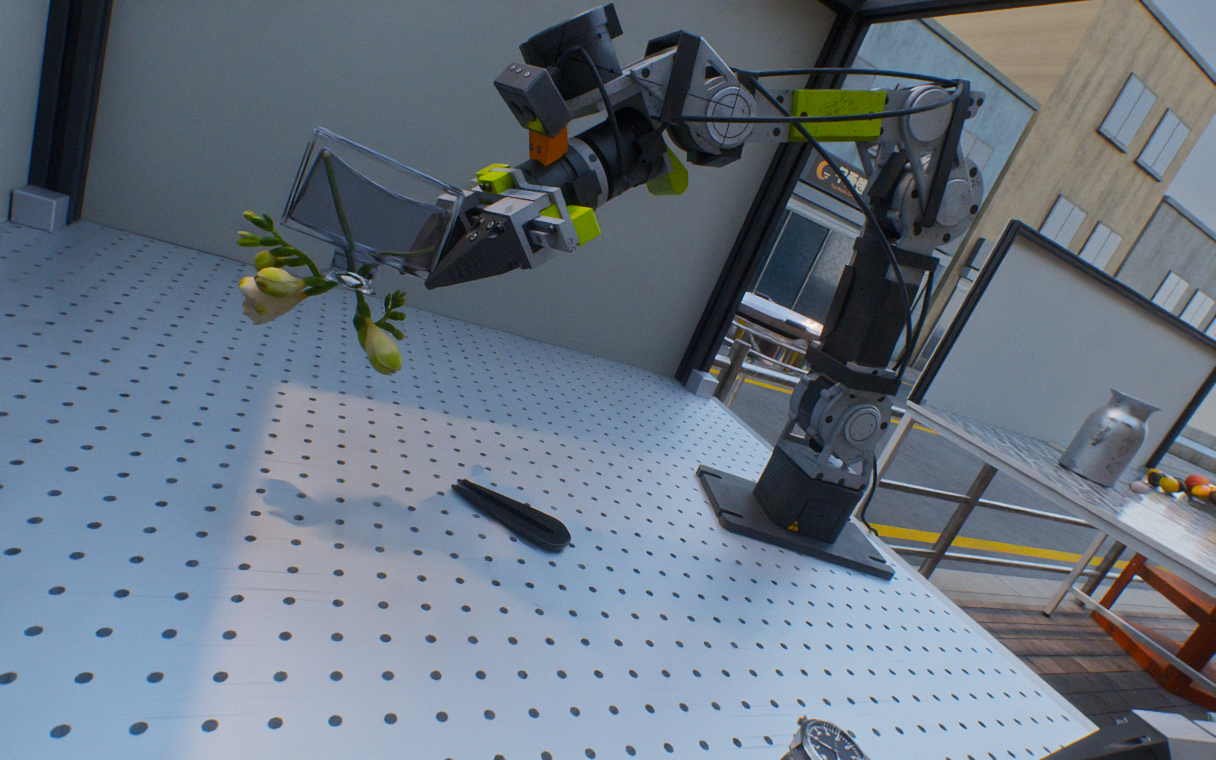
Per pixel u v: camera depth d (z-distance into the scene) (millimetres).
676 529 591
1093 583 3587
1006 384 2365
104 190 738
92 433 403
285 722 277
